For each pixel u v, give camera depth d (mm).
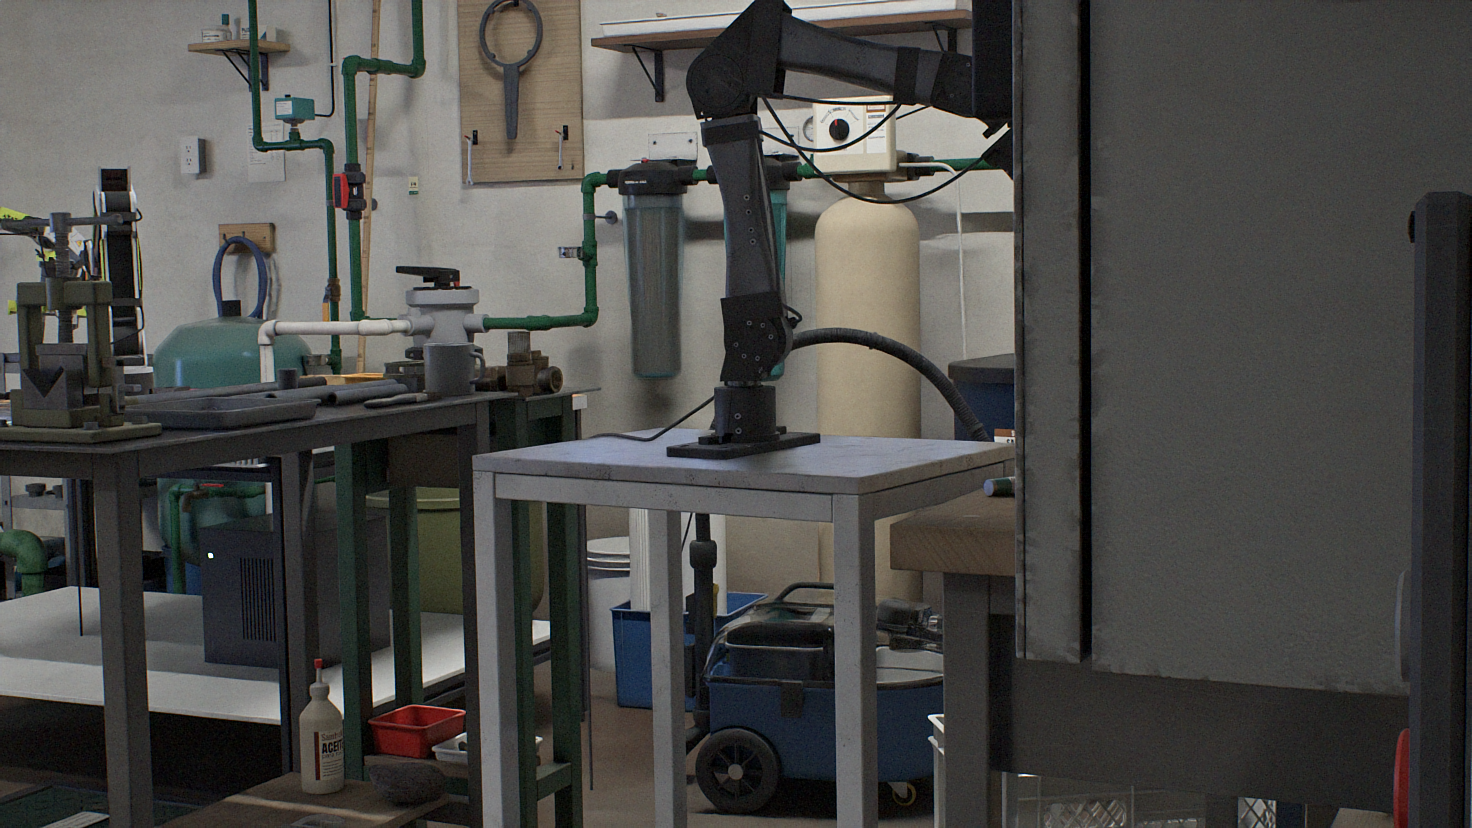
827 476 1670
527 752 3068
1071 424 510
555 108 5155
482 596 1911
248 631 3839
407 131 5394
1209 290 491
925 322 4758
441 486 3185
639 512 4374
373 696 3557
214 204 5722
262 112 5614
